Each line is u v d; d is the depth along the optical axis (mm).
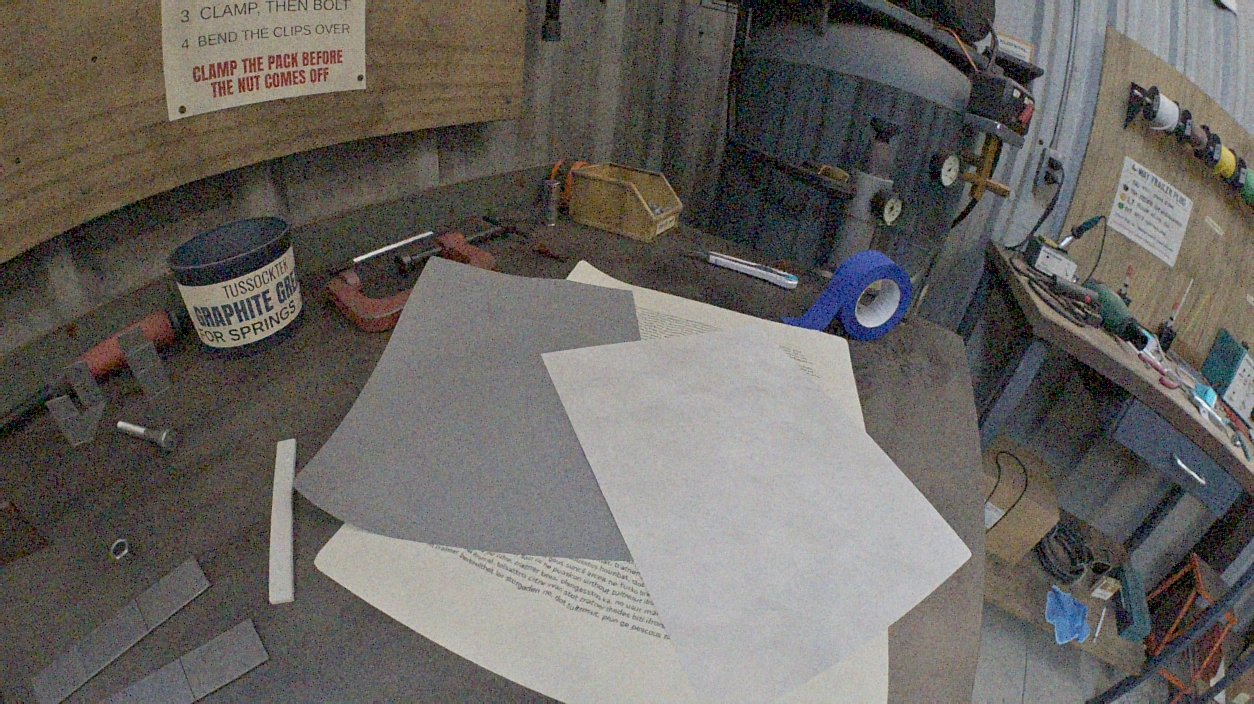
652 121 975
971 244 926
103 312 285
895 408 324
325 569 193
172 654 136
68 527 167
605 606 192
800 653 166
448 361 343
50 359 248
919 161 526
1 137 142
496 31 495
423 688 154
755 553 215
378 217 507
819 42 531
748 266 518
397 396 306
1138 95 335
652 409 309
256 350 332
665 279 494
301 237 438
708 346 380
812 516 234
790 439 288
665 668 166
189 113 280
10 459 188
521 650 173
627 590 199
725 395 326
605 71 765
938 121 484
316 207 480
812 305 471
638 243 582
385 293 433
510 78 551
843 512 235
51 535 158
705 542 221
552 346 366
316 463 233
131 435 242
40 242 208
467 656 168
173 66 247
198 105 283
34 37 128
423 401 303
